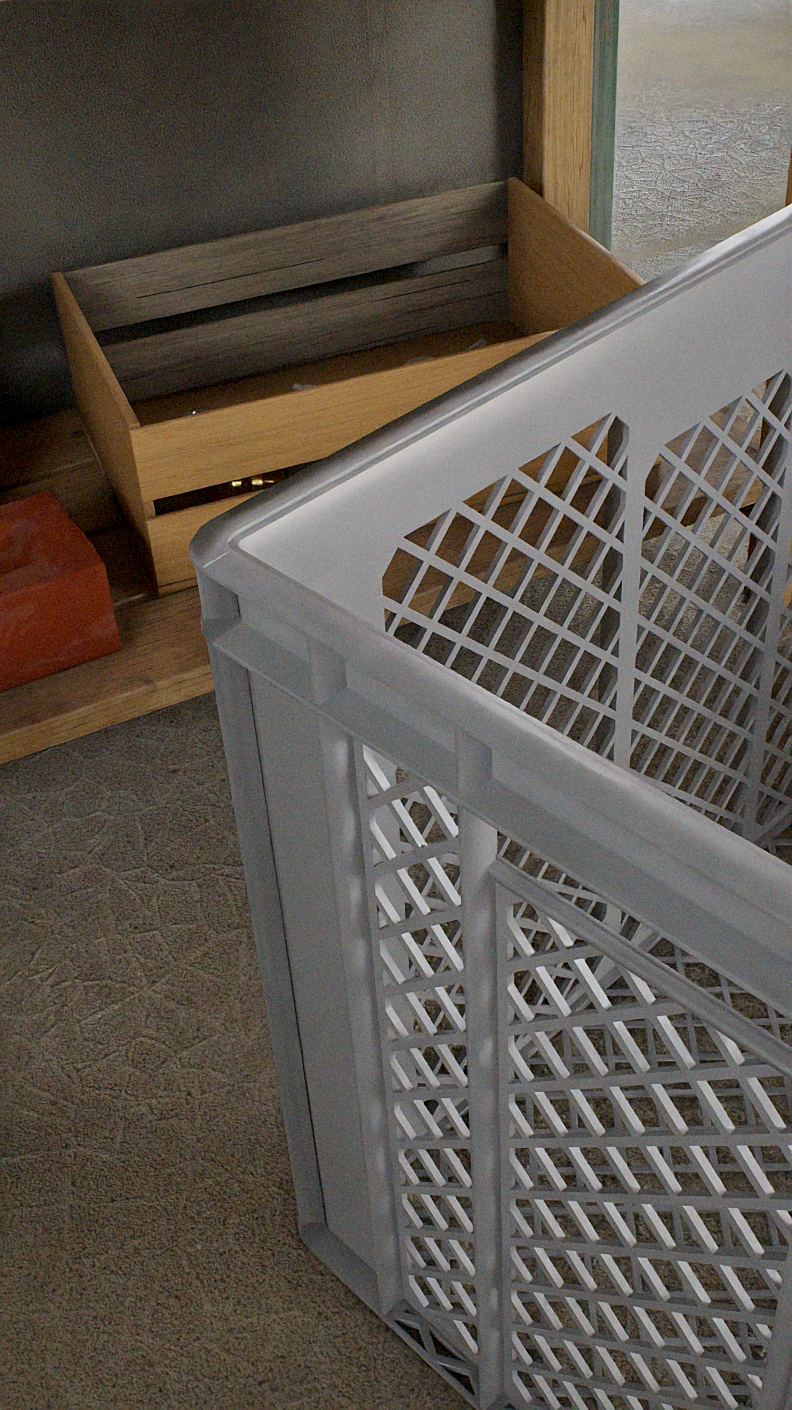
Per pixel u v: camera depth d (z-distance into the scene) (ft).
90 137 3.578
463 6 3.804
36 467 3.692
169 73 3.578
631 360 2.092
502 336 4.018
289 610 1.597
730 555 2.536
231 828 3.265
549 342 2.017
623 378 2.096
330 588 1.851
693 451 3.553
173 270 3.688
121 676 3.044
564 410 2.032
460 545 3.319
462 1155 2.615
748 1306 1.654
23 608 2.945
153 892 3.136
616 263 3.427
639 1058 1.582
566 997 2.807
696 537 2.420
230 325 3.821
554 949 1.606
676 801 1.347
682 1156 2.585
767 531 2.589
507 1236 2.013
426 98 3.895
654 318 2.088
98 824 3.302
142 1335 2.403
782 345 2.356
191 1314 2.425
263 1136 2.670
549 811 1.479
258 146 3.769
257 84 3.683
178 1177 2.618
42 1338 2.410
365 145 3.892
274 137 3.774
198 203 3.781
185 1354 2.375
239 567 1.662
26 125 3.500
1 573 3.026
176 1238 2.529
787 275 2.281
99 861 3.215
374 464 1.816
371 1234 2.376
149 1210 2.573
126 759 3.459
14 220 3.606
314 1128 2.341
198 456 3.081
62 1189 2.615
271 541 1.745
